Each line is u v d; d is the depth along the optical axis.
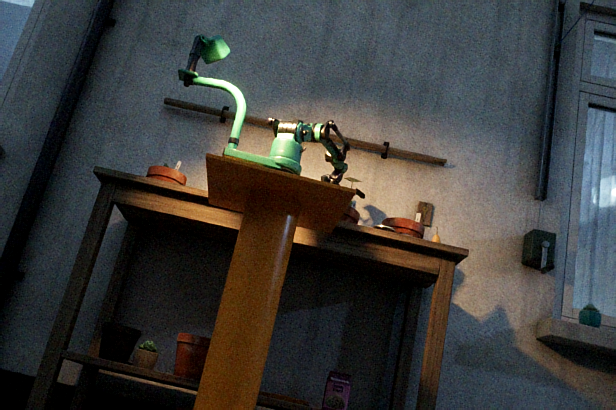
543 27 3.031
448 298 2.059
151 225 2.603
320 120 2.820
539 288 2.632
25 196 2.561
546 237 2.596
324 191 1.692
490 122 2.859
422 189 2.742
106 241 2.601
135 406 2.405
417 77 2.912
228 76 2.865
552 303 2.615
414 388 2.481
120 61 2.861
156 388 2.433
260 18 2.967
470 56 2.961
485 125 2.853
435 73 2.923
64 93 2.710
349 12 3.002
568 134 2.908
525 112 2.884
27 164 2.687
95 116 2.771
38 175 2.587
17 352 2.448
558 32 3.022
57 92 2.798
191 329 2.508
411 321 2.482
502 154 2.813
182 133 2.767
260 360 1.654
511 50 2.982
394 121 2.837
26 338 2.466
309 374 2.478
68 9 2.931
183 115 2.794
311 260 2.572
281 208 1.756
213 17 2.956
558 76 2.905
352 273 2.611
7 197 2.638
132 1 2.961
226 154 1.811
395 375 2.433
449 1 3.050
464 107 2.876
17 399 2.392
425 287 2.581
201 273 2.580
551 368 2.532
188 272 2.578
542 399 2.493
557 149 2.834
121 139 2.744
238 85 2.853
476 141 2.826
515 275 2.644
